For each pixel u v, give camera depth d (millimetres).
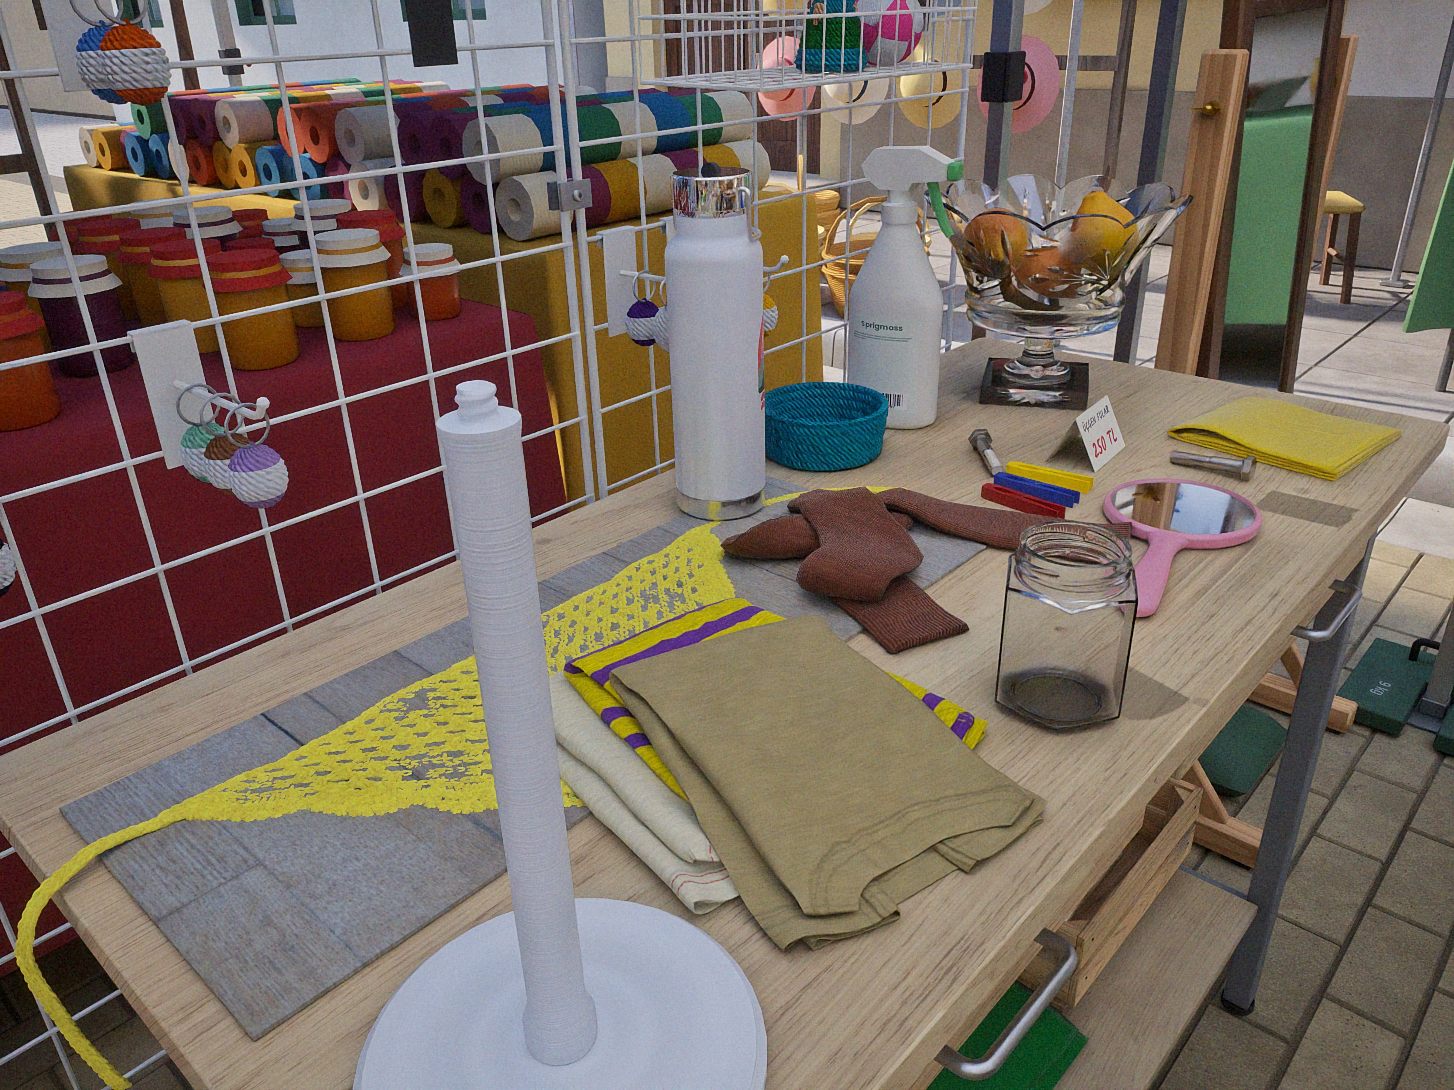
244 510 1242
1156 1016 1124
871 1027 442
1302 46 1396
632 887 516
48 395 1129
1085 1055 1085
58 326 1246
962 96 1262
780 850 503
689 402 832
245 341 1260
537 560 824
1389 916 1463
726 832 524
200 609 1232
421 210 2113
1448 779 1710
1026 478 911
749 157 2252
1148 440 1007
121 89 565
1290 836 1200
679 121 2153
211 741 624
